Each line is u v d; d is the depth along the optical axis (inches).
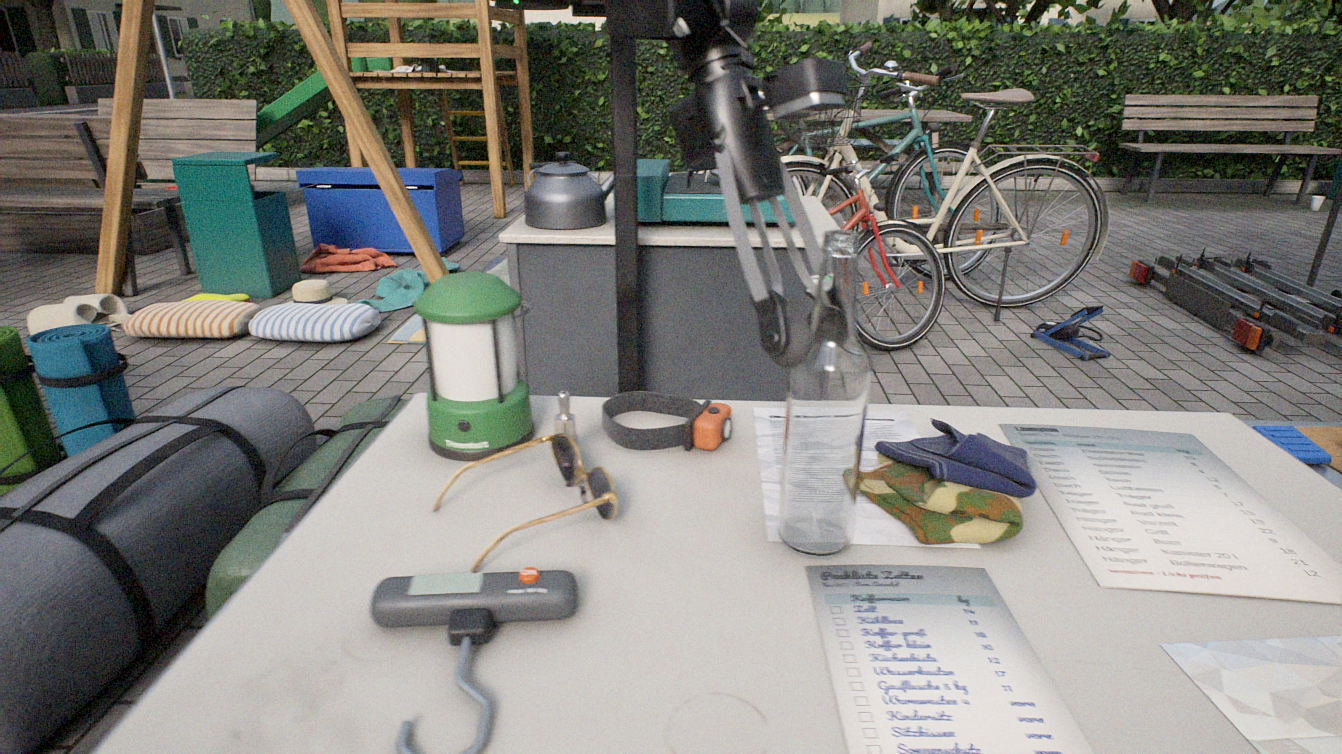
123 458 60.35
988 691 19.73
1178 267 156.47
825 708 19.34
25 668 47.29
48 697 48.80
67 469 58.76
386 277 149.74
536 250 53.92
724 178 22.78
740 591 23.59
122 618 53.83
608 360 56.89
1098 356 118.76
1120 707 19.42
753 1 22.66
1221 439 33.34
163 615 58.66
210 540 63.75
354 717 18.99
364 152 132.17
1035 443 32.70
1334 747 18.28
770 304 22.36
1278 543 25.95
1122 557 25.17
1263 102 255.18
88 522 53.69
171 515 59.48
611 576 24.24
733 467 30.80
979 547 25.75
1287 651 21.26
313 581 23.92
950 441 30.27
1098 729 18.77
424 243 137.90
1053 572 24.56
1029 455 31.73
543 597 21.67
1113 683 20.17
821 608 22.78
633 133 46.90
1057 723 18.84
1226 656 21.07
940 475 26.50
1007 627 22.04
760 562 24.96
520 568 24.59
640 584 23.88
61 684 49.46
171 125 219.95
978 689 19.79
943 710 19.13
